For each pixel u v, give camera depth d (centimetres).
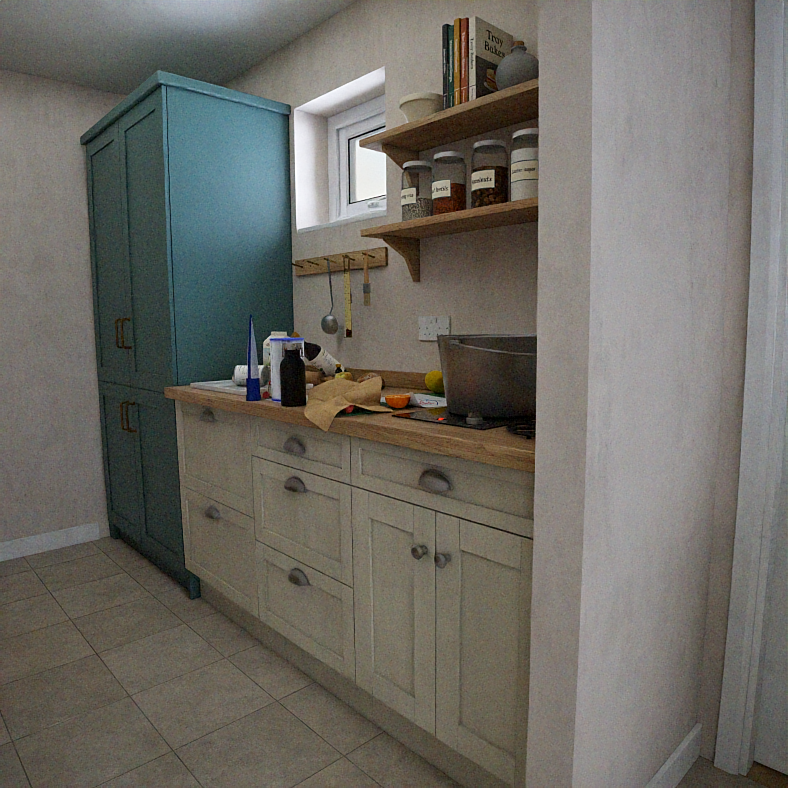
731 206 136.7
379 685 155.8
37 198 287.5
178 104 228.0
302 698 181.3
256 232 256.1
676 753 140.9
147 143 238.5
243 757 155.3
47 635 217.3
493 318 190.6
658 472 119.7
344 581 162.9
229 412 203.1
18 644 210.3
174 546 252.8
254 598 202.1
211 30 244.7
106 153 275.2
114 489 306.6
